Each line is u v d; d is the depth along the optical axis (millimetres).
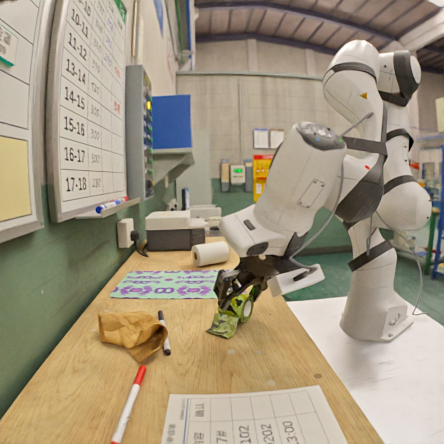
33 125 352
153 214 1100
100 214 524
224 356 391
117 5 710
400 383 403
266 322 490
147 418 263
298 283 350
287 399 288
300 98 3616
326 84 472
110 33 680
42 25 330
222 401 293
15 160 316
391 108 547
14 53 273
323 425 239
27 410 243
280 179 326
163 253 999
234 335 450
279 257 379
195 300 598
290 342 418
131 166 976
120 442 224
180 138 1383
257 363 369
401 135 539
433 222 2637
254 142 3643
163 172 1445
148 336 400
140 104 946
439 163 10398
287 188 322
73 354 378
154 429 247
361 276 587
